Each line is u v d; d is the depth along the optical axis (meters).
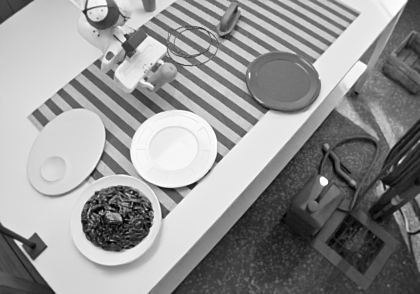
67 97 1.245
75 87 1.265
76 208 1.020
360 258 1.744
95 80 1.276
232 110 1.194
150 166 1.091
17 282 1.093
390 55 2.164
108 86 1.260
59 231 1.019
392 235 1.790
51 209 1.052
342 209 1.851
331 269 1.728
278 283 1.710
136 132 1.143
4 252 1.813
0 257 1.800
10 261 1.790
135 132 1.167
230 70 1.273
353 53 1.301
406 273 1.691
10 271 1.764
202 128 1.146
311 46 1.319
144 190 1.042
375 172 1.964
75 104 1.229
